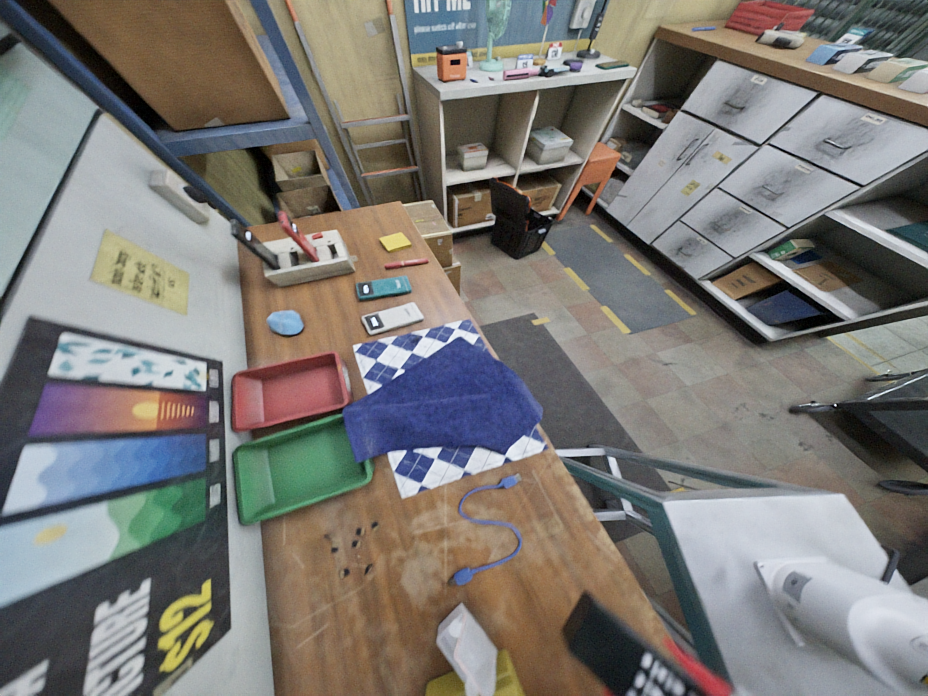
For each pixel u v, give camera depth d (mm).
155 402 293
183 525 266
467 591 319
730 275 1339
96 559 202
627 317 1429
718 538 367
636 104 1382
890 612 277
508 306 1474
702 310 1458
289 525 353
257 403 426
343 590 320
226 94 483
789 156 964
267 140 538
